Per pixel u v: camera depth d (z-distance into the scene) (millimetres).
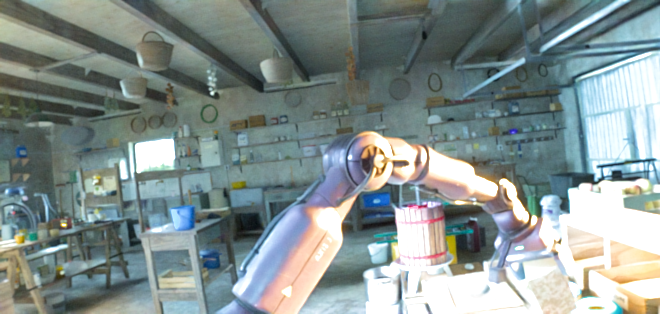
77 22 3095
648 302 617
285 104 6833
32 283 2927
